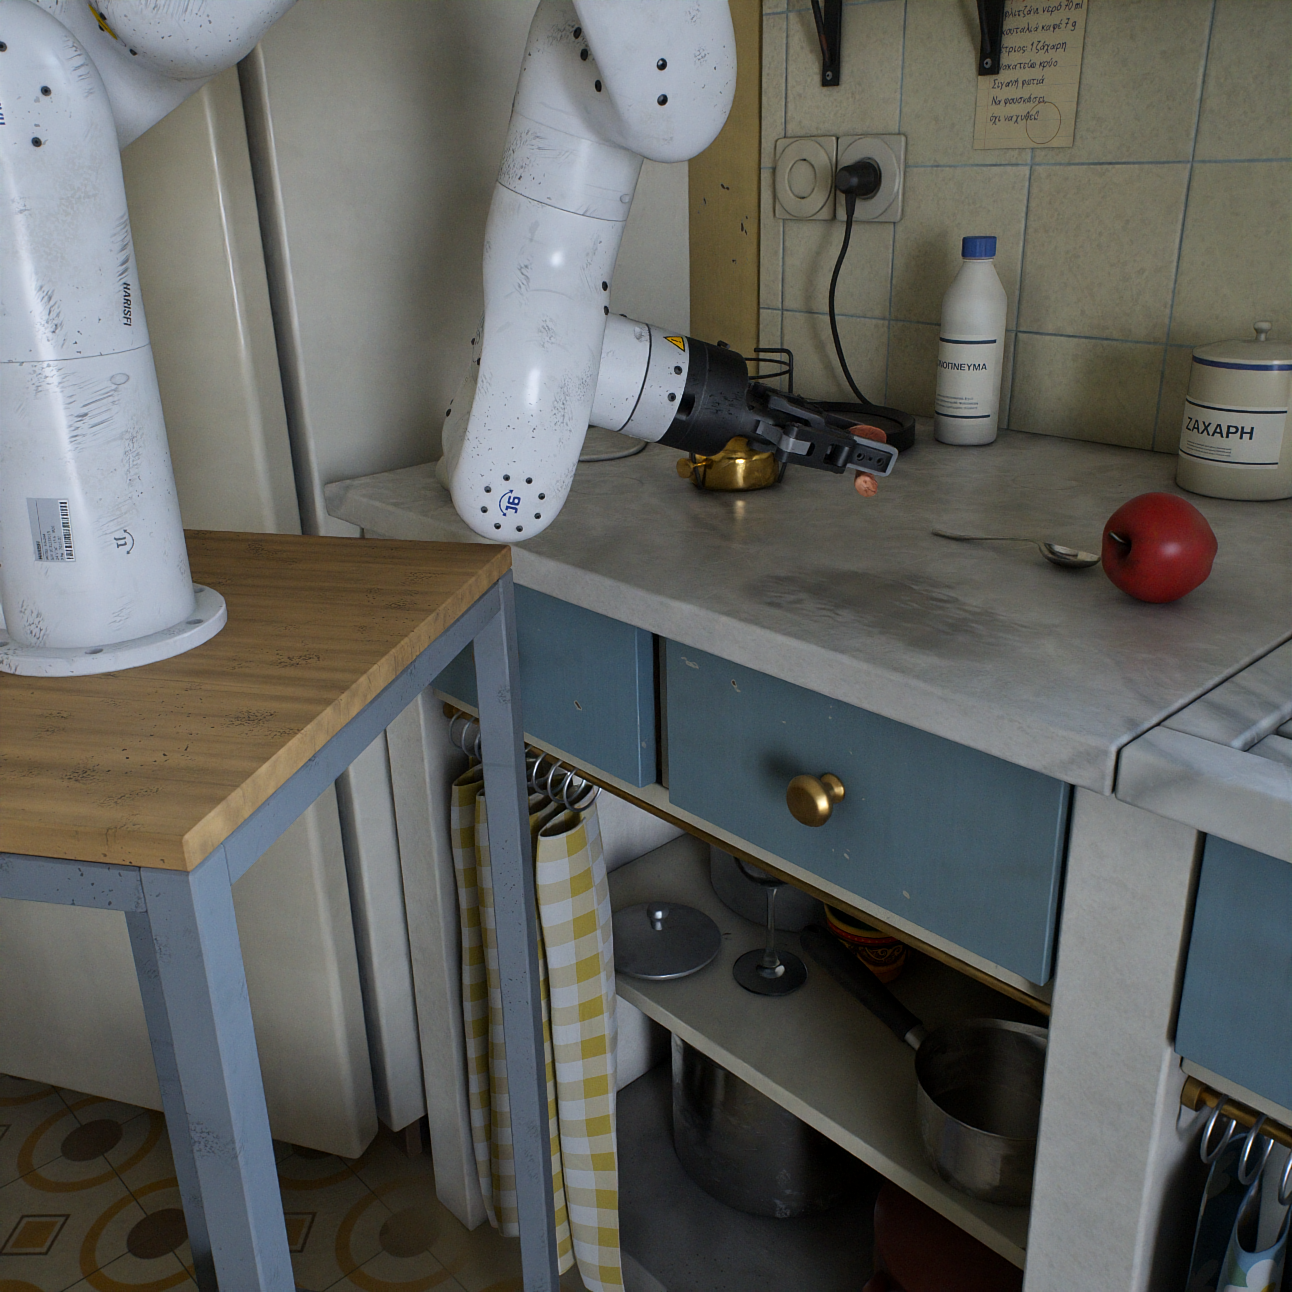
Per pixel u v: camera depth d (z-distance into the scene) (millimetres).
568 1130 1193
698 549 933
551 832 1097
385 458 1229
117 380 623
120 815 504
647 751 951
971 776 720
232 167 1054
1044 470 1125
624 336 817
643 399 824
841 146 1330
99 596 644
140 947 1012
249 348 1098
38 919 1453
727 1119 1322
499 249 768
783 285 1445
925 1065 1049
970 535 933
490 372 757
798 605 815
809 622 785
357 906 1374
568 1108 1183
